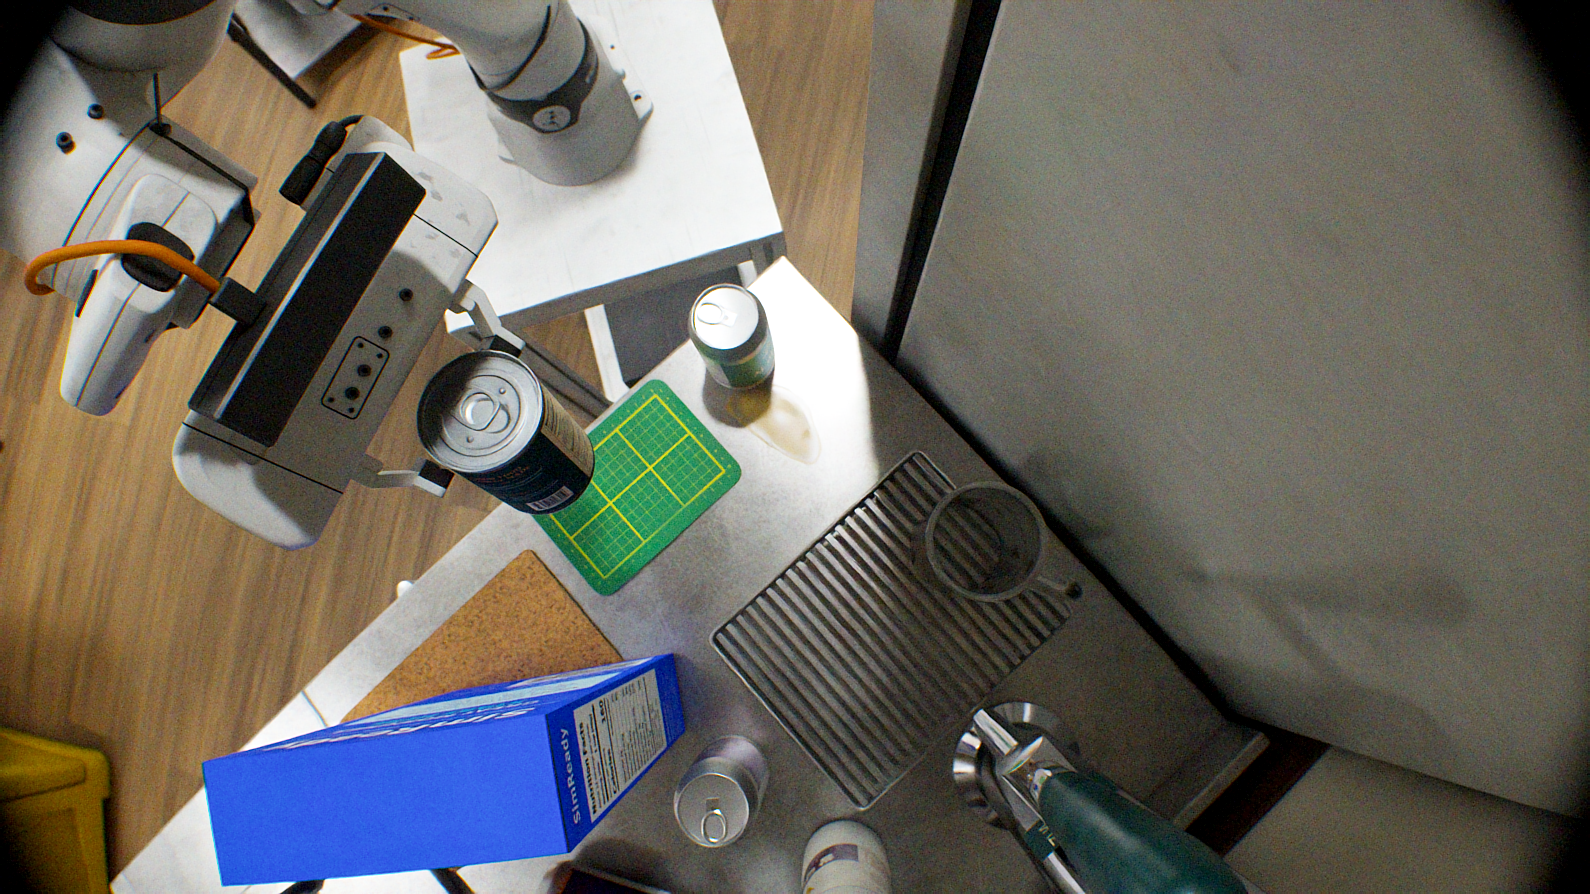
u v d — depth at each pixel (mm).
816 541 674
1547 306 175
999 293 459
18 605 1660
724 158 827
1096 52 253
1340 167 206
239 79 1810
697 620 692
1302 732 564
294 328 272
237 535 1646
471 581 708
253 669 1603
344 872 373
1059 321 424
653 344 1385
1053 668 669
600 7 863
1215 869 170
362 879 663
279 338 268
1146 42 232
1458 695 340
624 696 514
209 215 272
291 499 327
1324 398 285
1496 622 281
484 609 700
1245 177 240
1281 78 201
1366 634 381
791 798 667
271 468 320
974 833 655
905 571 684
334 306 283
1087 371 440
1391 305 225
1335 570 366
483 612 699
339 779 379
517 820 372
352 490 1643
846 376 714
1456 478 251
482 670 693
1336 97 190
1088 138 291
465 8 569
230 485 307
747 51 1728
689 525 704
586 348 1654
